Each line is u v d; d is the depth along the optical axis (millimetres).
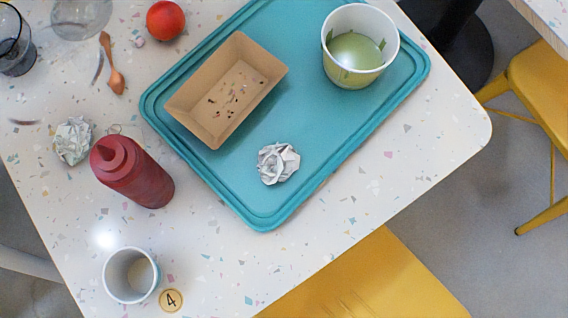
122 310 561
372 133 625
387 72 643
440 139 624
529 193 1374
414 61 644
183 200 598
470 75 1443
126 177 438
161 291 568
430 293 865
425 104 637
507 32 1516
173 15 613
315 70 642
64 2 671
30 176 602
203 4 671
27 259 860
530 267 1317
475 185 1378
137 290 562
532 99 968
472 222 1349
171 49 651
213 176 596
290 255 583
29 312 1259
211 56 607
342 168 612
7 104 627
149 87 615
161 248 582
